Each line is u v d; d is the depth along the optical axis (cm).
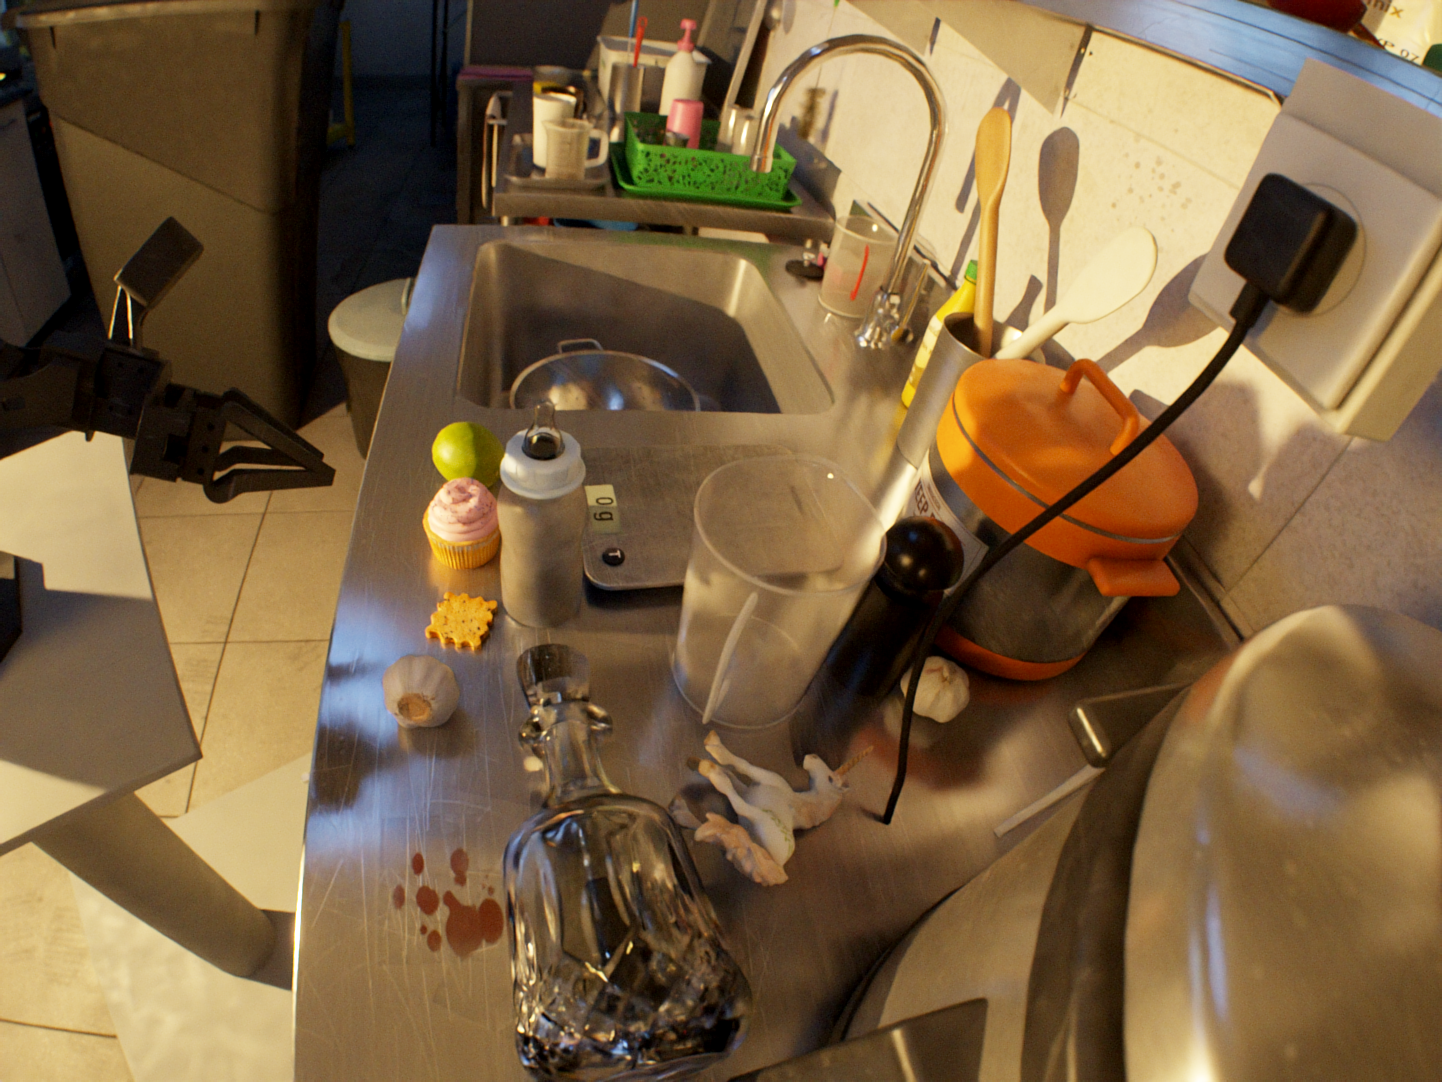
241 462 40.5
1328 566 43.1
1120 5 26.0
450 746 43.9
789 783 46.5
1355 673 17.0
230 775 112.7
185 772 110.6
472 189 218.5
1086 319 53.3
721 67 169.0
